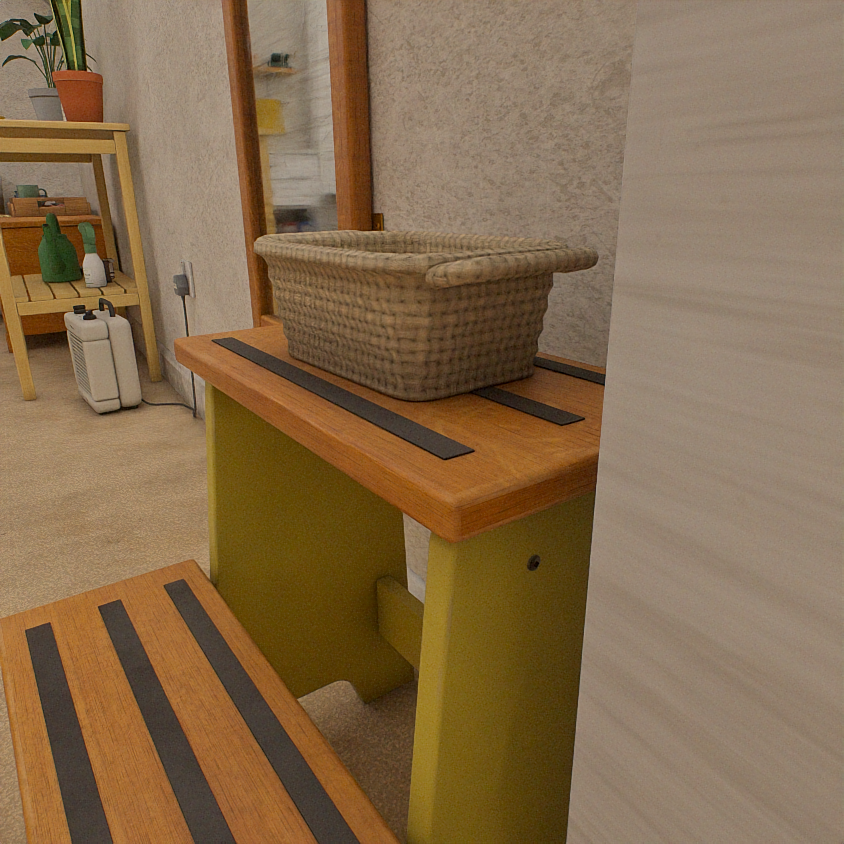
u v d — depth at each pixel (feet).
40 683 1.529
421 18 2.003
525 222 1.771
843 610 0.503
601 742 0.782
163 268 6.178
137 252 6.348
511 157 1.772
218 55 3.693
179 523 3.877
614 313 0.644
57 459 4.837
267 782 1.269
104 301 5.807
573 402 1.243
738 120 0.503
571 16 1.510
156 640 1.676
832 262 0.464
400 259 1.113
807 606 0.527
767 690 0.573
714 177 0.528
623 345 0.641
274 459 1.988
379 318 1.210
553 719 1.260
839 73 0.438
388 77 2.223
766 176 0.492
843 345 0.468
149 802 1.231
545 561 1.113
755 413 0.535
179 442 5.133
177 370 6.234
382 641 2.452
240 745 1.355
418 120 2.117
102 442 5.156
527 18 1.629
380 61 2.248
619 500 0.684
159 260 6.273
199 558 3.504
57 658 1.610
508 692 1.152
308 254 1.299
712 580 0.602
